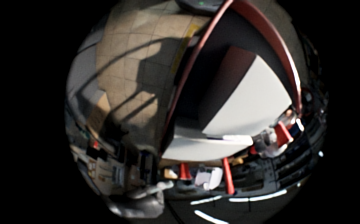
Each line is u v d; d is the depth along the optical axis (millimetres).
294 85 110
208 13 361
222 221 701
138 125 1544
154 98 1111
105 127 1498
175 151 192
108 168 1167
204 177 538
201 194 4017
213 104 103
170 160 418
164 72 872
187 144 160
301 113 882
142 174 2035
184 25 532
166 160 422
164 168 688
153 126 1583
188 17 470
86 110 451
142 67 778
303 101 796
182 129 155
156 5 293
